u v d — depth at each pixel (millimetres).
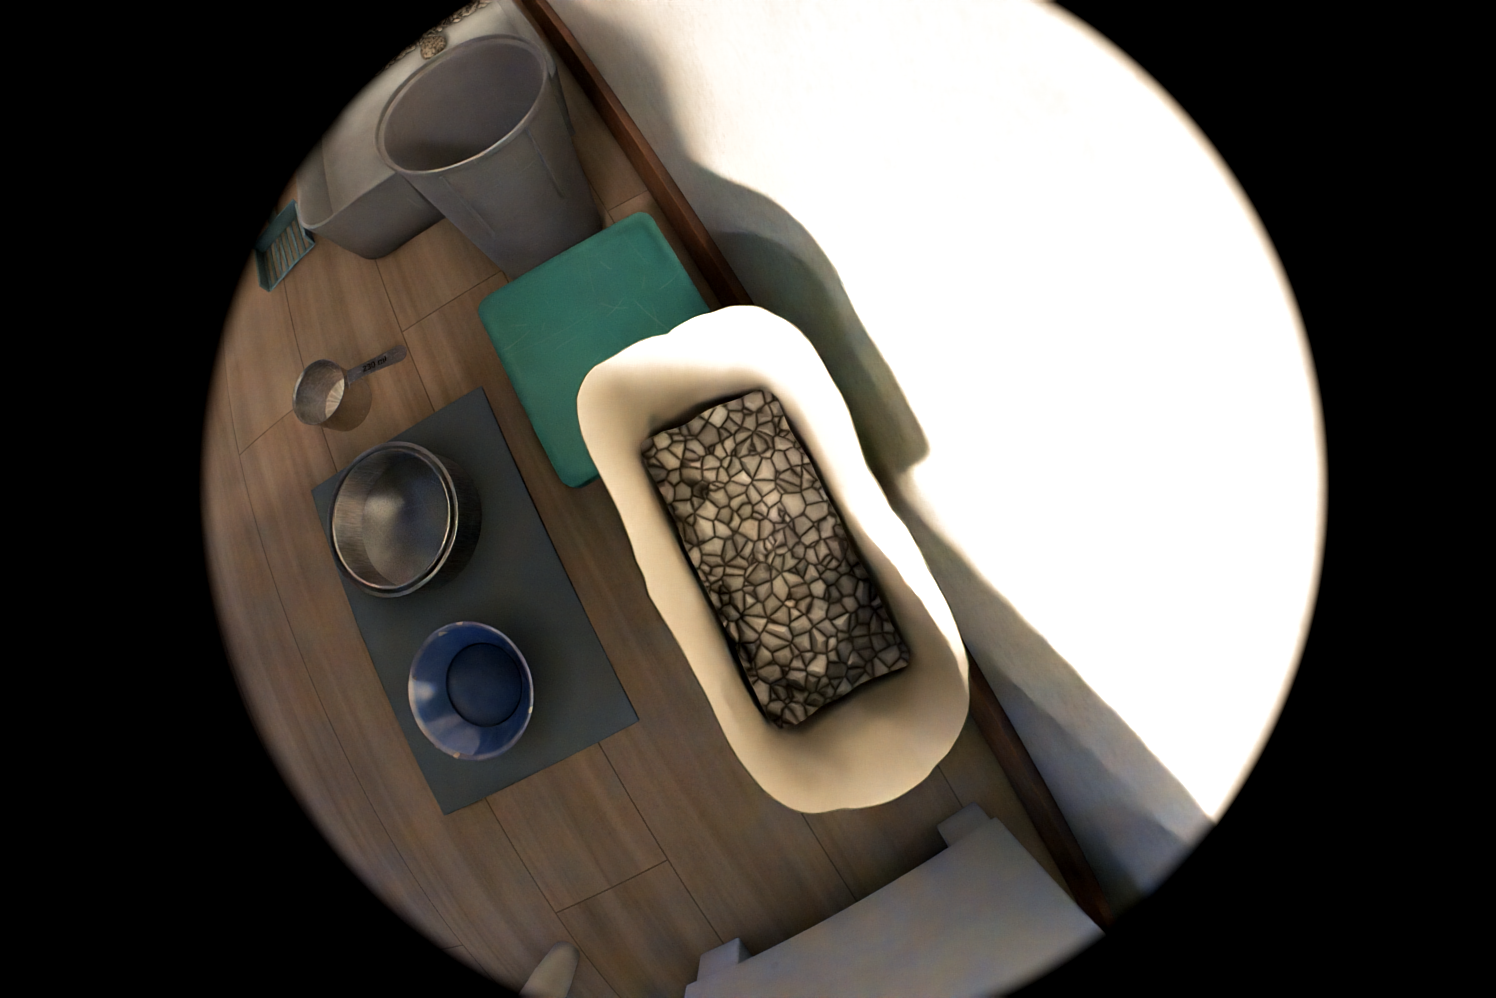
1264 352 88
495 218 432
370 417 552
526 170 401
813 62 177
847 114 179
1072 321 139
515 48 385
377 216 516
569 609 518
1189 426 118
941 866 419
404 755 499
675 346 230
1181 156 82
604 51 445
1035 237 134
